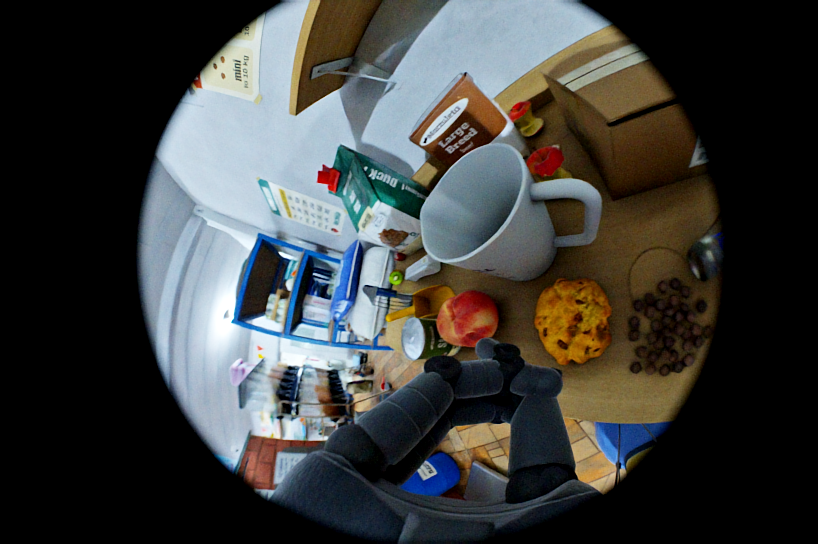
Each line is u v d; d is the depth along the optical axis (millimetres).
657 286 64
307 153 423
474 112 172
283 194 627
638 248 89
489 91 247
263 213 800
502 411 67
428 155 457
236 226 882
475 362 80
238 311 633
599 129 74
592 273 131
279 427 1574
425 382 63
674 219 51
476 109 168
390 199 316
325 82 169
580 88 67
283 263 1627
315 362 4320
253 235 1002
